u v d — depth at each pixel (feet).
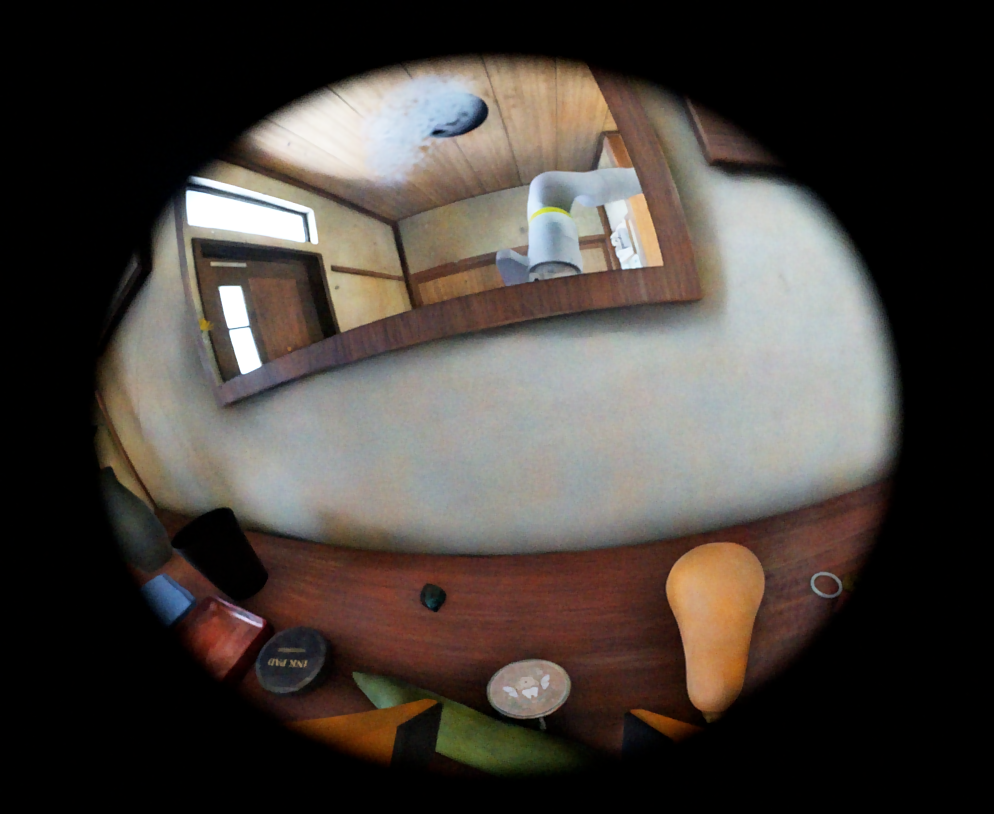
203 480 1.178
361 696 0.425
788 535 0.584
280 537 1.144
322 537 1.074
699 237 0.475
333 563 0.942
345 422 0.808
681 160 0.403
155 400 1.036
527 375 0.671
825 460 0.593
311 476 0.930
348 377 0.749
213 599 0.666
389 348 0.638
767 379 0.561
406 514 0.907
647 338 0.591
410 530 0.936
